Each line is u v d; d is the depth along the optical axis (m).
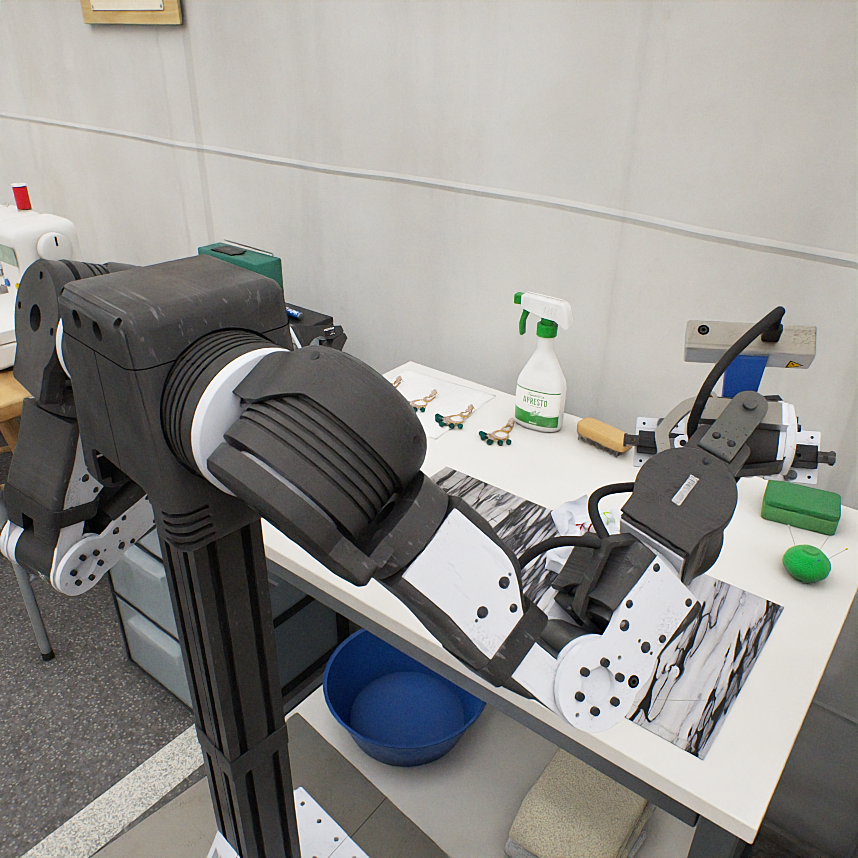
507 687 0.446
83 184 2.147
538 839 1.121
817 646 0.814
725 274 1.112
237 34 1.549
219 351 0.452
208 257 0.544
